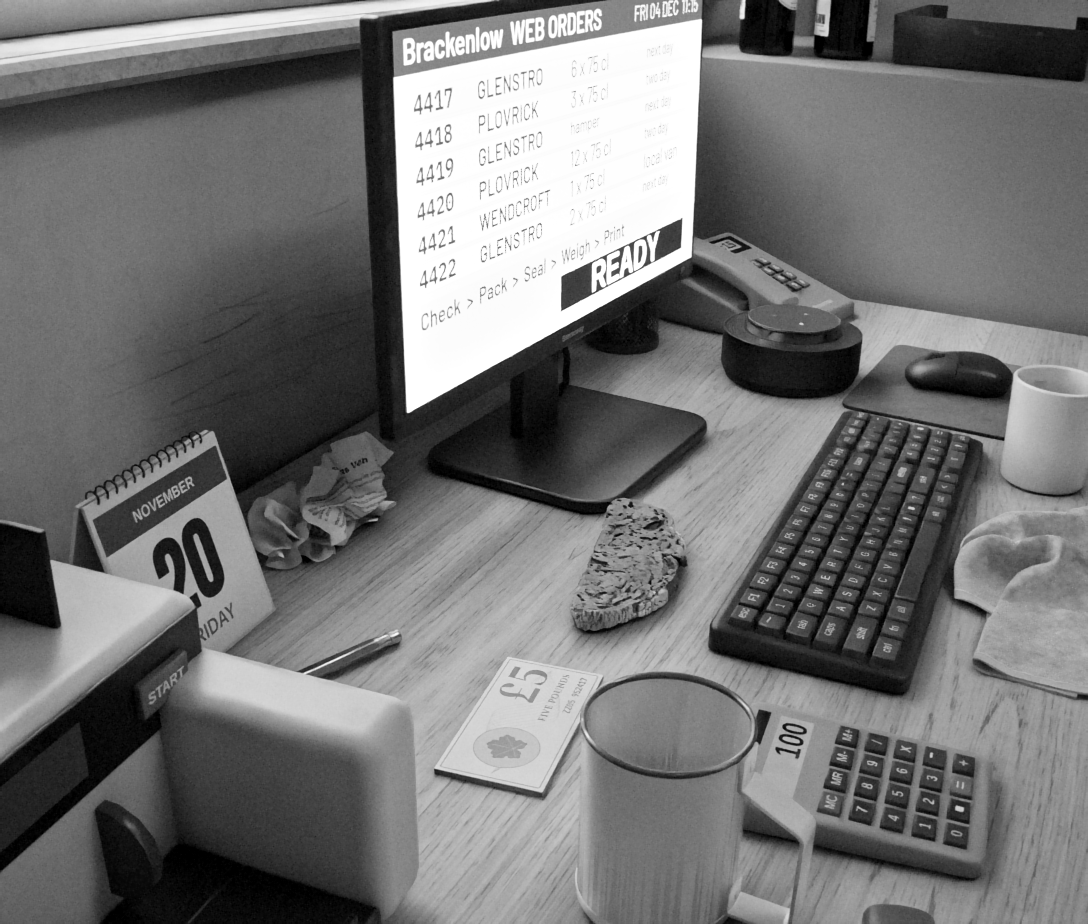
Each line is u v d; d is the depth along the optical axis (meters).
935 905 0.613
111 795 0.548
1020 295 1.546
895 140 1.546
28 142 0.791
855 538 0.941
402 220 0.844
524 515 1.016
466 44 0.861
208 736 0.567
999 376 1.265
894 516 0.990
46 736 0.498
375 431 1.171
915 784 0.682
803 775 0.684
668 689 0.619
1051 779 0.707
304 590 0.895
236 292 1.019
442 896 0.616
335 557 0.942
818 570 0.891
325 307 1.139
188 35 0.889
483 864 0.639
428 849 0.648
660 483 1.078
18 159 0.787
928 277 1.589
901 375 1.336
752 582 0.869
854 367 1.288
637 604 0.862
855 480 1.036
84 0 0.943
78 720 0.517
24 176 0.794
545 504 1.035
